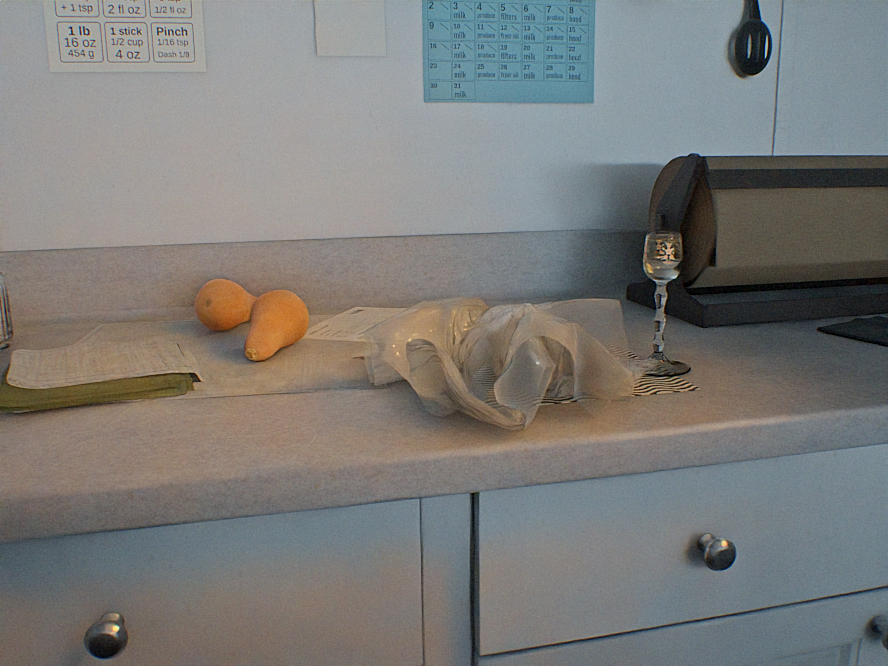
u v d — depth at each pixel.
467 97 1.148
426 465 0.577
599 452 0.608
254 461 0.564
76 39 1.011
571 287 1.233
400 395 0.717
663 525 0.666
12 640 0.557
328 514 0.592
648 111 1.221
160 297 1.092
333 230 1.149
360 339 0.932
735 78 1.243
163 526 0.564
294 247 1.120
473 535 0.648
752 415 0.649
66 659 0.570
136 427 0.638
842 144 1.315
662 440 0.619
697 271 1.027
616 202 1.243
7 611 0.551
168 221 1.093
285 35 1.073
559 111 1.188
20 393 0.684
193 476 0.540
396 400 0.703
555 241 1.210
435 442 0.598
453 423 0.640
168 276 1.088
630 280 1.255
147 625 0.578
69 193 1.054
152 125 1.060
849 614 0.741
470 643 0.662
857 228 1.031
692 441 0.626
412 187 1.162
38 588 0.553
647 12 1.185
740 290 1.217
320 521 0.592
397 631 0.629
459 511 0.631
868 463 0.704
